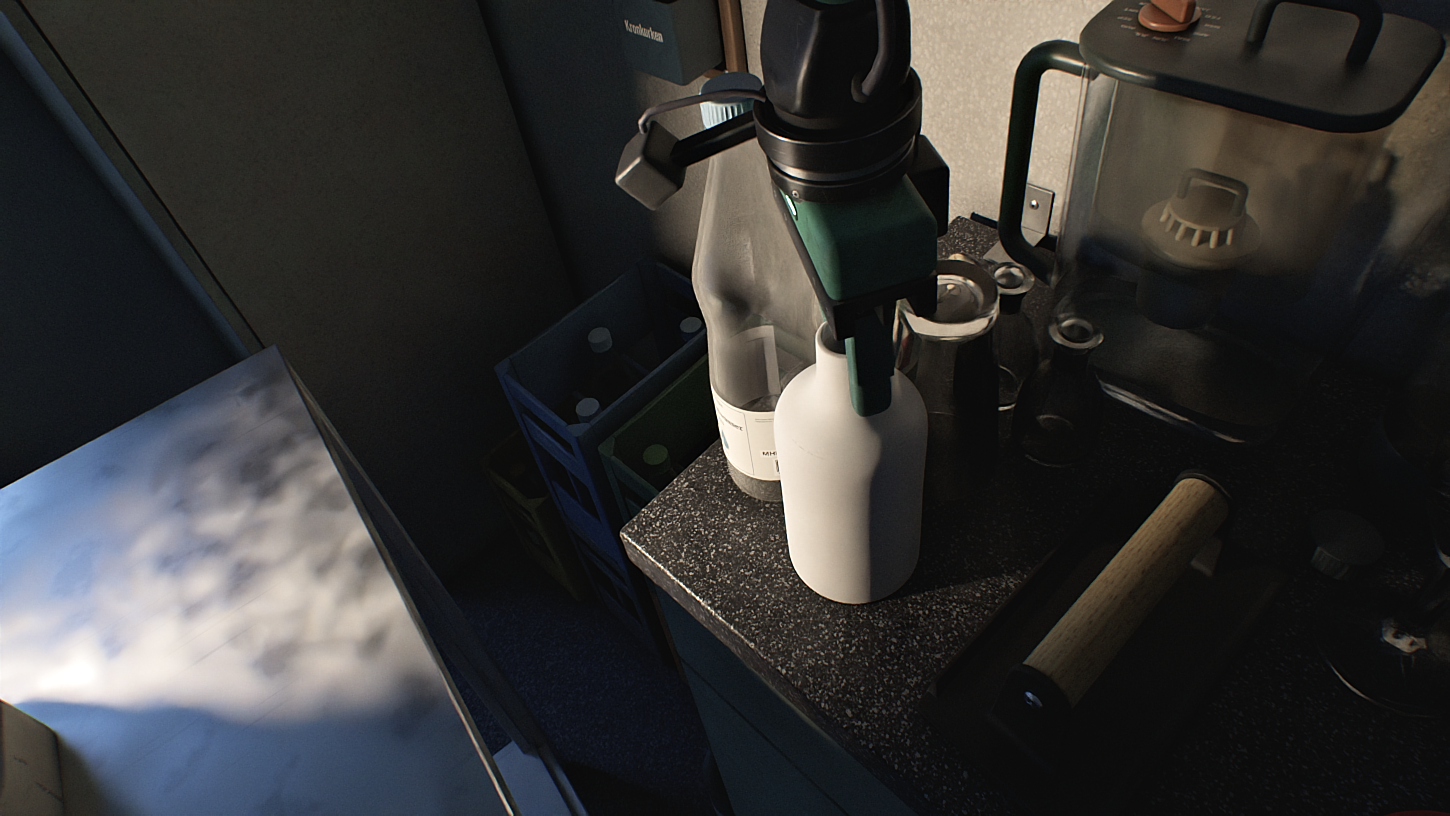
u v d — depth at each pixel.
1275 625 0.488
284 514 0.603
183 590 0.570
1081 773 0.441
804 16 0.297
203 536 0.600
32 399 1.539
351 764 0.469
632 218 1.299
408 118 1.218
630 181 0.355
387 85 1.175
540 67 1.235
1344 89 0.411
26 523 0.635
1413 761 0.430
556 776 1.251
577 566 1.547
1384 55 0.426
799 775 0.668
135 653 0.540
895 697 0.491
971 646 0.489
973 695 0.476
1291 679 0.466
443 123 1.261
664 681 1.477
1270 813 0.424
